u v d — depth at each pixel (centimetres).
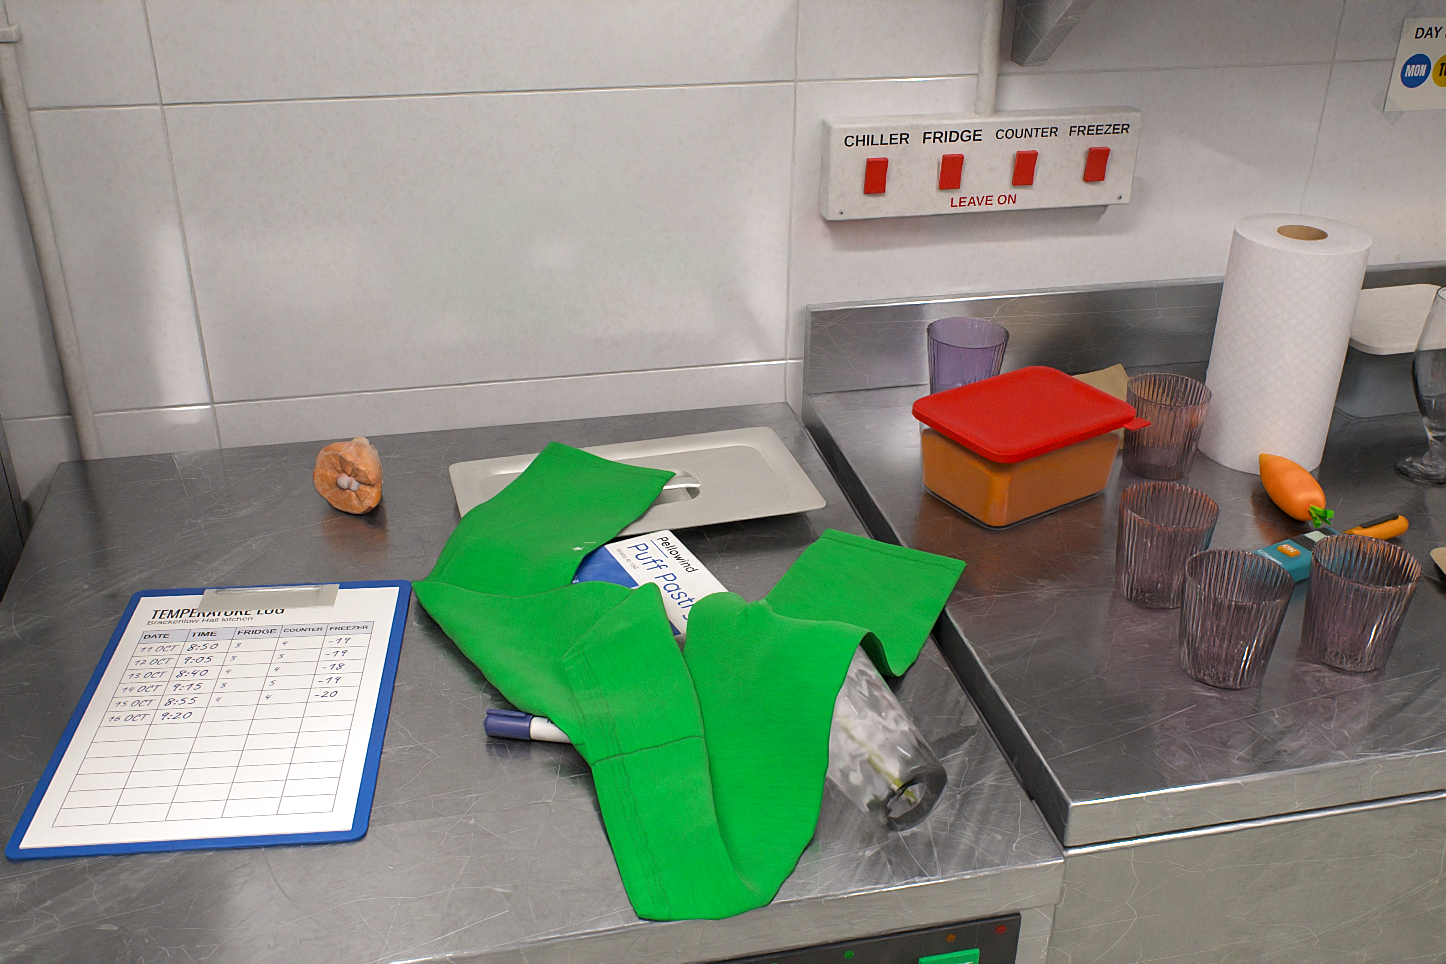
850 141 142.6
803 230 149.7
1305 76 154.3
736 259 149.6
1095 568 125.0
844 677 96.5
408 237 140.9
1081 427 129.6
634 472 135.0
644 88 139.4
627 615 108.6
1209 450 143.9
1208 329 164.3
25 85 127.0
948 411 132.8
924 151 144.8
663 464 137.7
